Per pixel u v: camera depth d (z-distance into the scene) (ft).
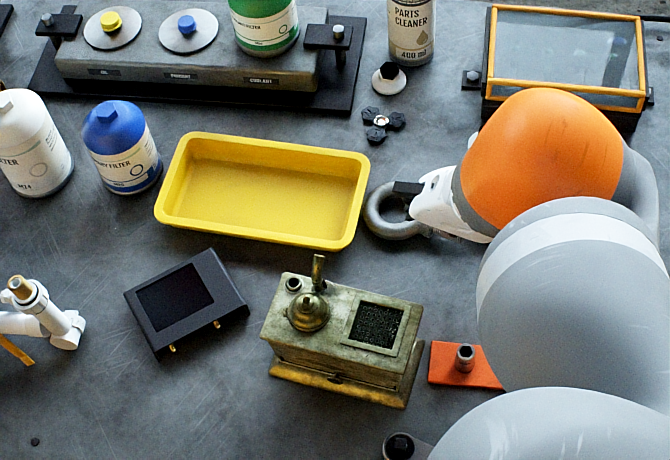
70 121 4.169
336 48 4.018
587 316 1.756
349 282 3.624
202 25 4.152
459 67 4.163
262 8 3.779
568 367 1.762
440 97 4.078
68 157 3.959
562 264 1.833
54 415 3.412
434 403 3.335
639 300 1.767
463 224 3.115
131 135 3.641
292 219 3.781
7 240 3.848
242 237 3.741
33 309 3.240
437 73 4.153
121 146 3.631
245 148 3.900
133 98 4.176
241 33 3.938
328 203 3.809
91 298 3.669
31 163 3.734
